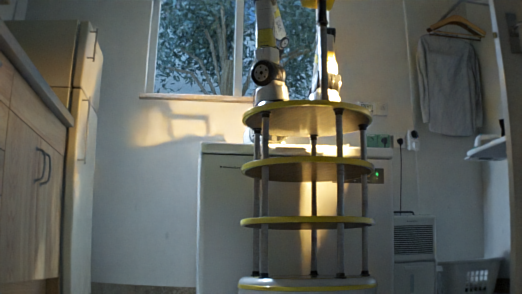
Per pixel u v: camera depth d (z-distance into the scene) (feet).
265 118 7.488
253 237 8.136
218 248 8.705
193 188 11.082
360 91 12.011
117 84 11.306
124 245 10.648
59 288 7.830
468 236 11.668
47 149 7.229
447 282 10.338
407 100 12.128
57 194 7.870
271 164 7.235
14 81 5.592
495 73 11.514
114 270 10.512
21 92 5.887
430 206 11.688
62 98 8.548
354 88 12.005
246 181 8.993
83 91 8.920
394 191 11.644
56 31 8.764
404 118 12.026
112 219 10.721
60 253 8.075
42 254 6.914
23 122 6.030
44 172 6.598
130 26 11.609
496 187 11.341
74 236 8.288
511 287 5.171
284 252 8.834
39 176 6.824
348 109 7.375
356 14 12.403
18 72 5.717
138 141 11.123
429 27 12.619
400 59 12.319
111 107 11.189
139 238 10.721
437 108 11.666
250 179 9.009
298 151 9.102
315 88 8.550
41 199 6.929
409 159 11.843
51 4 11.470
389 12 12.542
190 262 10.763
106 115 11.140
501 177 11.149
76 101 8.572
